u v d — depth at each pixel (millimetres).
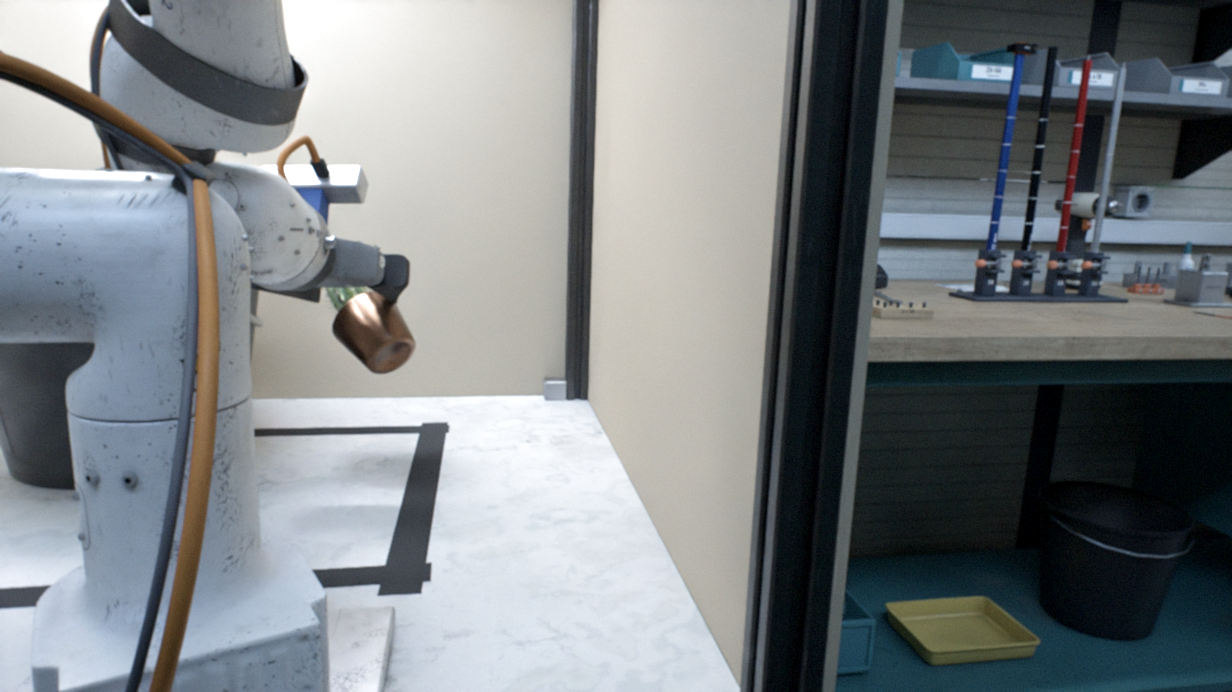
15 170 364
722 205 528
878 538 2200
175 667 288
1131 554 1636
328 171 716
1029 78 1793
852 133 327
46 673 351
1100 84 1727
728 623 519
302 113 1013
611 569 643
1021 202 2072
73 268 349
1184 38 2062
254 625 388
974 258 2080
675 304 649
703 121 570
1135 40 2038
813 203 329
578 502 773
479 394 1127
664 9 682
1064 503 1903
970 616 1787
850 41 325
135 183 368
